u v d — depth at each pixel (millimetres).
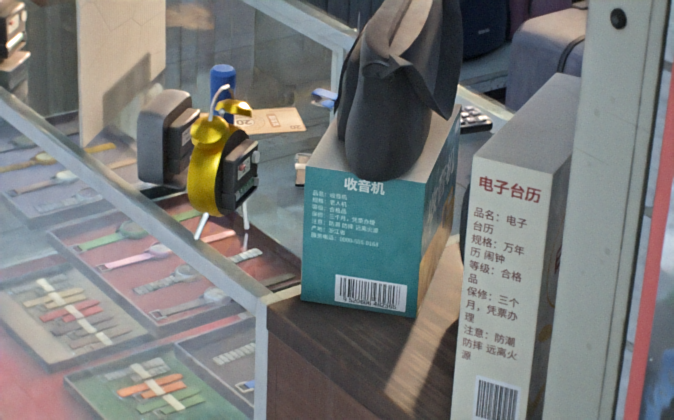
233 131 1786
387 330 1656
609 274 1115
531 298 1413
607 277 1118
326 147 1672
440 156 1679
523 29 3067
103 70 2007
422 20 1637
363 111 1576
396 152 1591
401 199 1624
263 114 2106
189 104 1939
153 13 2141
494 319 1438
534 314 1418
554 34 3027
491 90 4721
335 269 1675
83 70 1947
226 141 1772
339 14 4256
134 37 2089
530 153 1392
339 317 1674
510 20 4768
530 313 1420
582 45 2982
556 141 1416
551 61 3009
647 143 1057
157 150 1885
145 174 1903
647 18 1030
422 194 1616
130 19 2066
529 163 1375
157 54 2180
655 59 1033
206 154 1765
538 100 1493
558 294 1164
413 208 1625
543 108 1477
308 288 1692
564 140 1418
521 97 3092
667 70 998
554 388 1192
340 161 1644
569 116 1464
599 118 1087
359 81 1574
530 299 1414
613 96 1072
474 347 1459
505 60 4658
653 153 1024
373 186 1625
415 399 1548
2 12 2186
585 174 1111
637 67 1048
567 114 1468
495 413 1476
